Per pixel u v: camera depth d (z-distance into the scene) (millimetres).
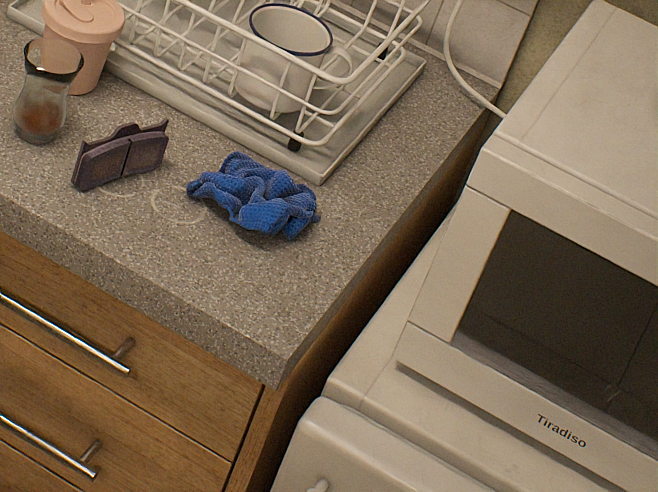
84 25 1695
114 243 1563
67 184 1615
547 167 1477
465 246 1521
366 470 1517
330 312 1593
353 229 1677
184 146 1715
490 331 1552
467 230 1513
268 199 1657
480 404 1578
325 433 1529
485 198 1493
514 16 1931
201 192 1629
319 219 1670
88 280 1568
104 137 1691
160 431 1655
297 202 1648
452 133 1867
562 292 1503
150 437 1664
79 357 1667
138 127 1625
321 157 1758
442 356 1577
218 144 1733
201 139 1732
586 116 1561
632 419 1519
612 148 1528
